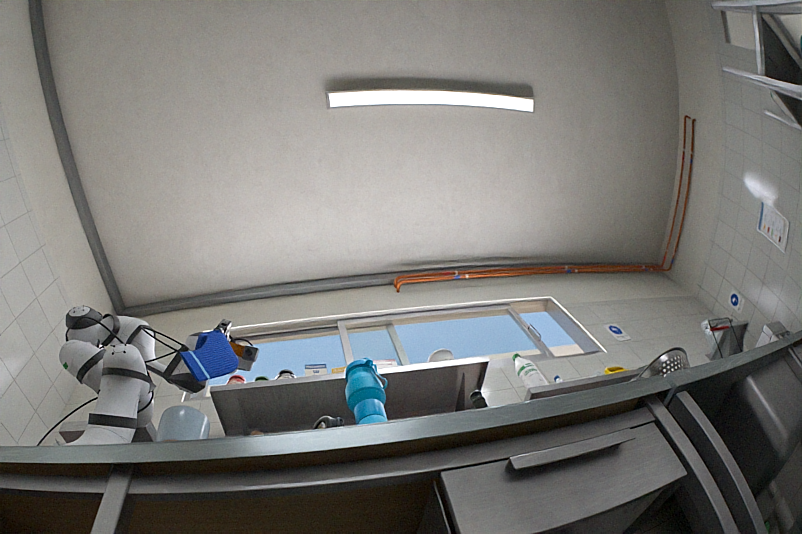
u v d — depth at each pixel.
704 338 1.442
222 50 1.515
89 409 1.698
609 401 0.472
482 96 1.597
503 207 2.049
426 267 2.330
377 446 0.535
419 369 1.272
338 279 2.351
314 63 1.575
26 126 1.392
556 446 0.469
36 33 1.223
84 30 1.337
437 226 2.152
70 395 1.800
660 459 0.395
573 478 0.421
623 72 1.316
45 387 1.597
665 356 0.603
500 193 1.994
